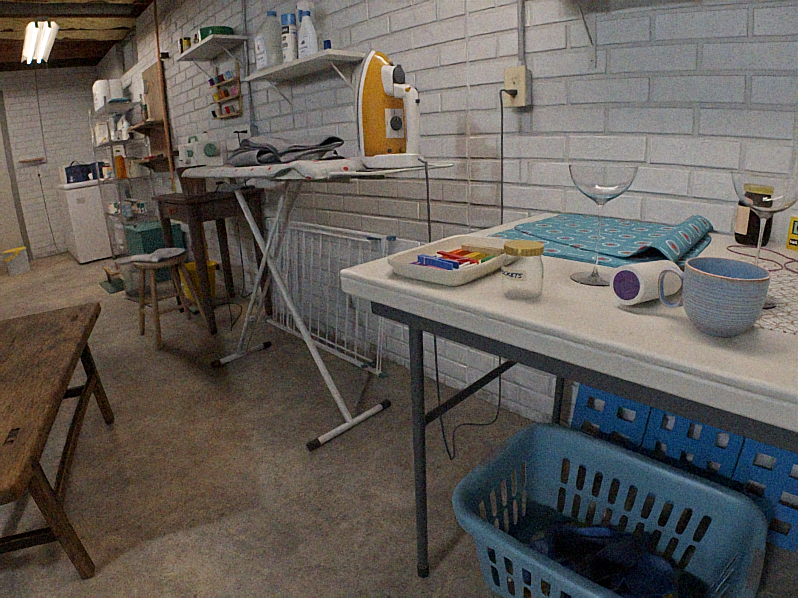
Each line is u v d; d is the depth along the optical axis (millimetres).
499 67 1279
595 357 485
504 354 609
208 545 1068
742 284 413
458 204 1538
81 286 3474
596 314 543
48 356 1155
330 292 2231
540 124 1243
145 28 3270
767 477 944
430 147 1549
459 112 1430
